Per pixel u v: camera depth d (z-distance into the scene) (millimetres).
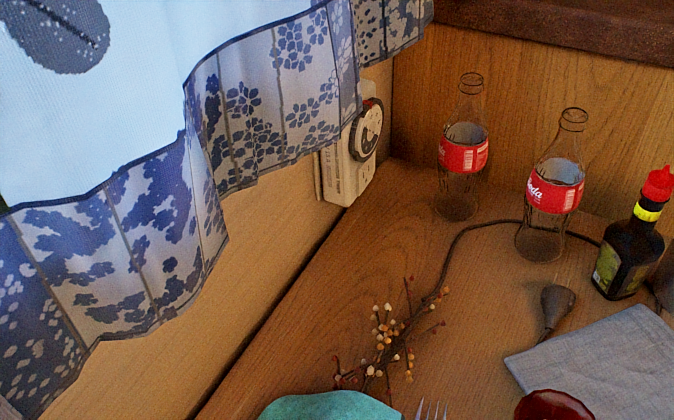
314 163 580
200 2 289
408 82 708
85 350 295
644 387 492
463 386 502
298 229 600
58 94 201
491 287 581
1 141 207
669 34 528
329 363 522
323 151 562
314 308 567
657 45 538
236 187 394
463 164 584
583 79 605
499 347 530
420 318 546
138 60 223
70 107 207
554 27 571
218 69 326
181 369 473
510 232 636
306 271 602
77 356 287
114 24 210
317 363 522
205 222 321
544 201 541
